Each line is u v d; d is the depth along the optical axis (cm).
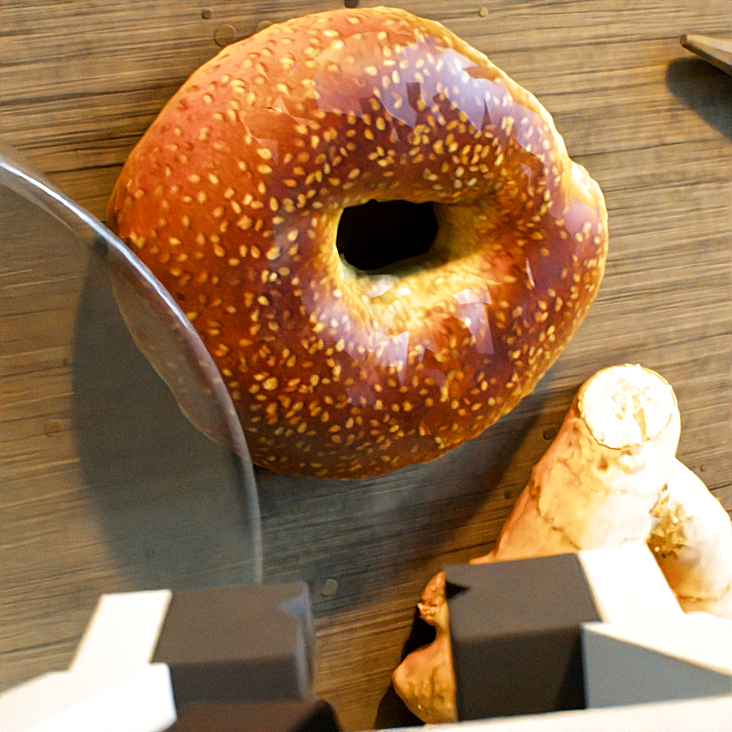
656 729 6.7
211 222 29.9
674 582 40.2
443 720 38.5
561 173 33.5
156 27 31.0
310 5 32.1
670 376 39.7
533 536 37.3
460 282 33.8
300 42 30.2
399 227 35.0
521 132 32.5
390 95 30.5
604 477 36.8
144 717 10.2
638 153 36.7
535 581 11.2
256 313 30.8
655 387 37.6
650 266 38.1
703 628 9.9
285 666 10.4
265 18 31.8
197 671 10.4
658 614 10.3
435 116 31.1
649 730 6.7
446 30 31.7
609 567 11.3
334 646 38.8
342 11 31.1
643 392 37.4
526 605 10.8
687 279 38.8
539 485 37.7
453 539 39.0
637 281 38.2
